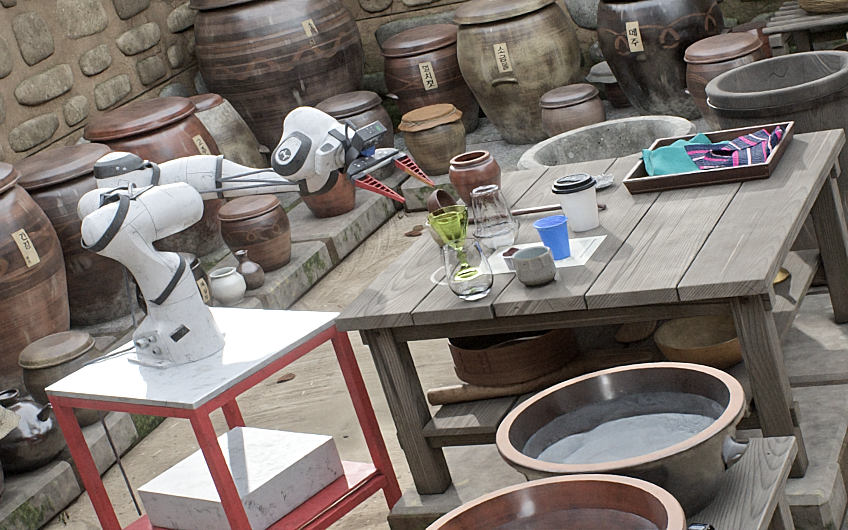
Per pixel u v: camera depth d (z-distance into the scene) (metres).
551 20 6.081
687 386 3.009
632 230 3.544
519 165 4.408
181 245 5.797
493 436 3.516
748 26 6.202
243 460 3.723
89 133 5.701
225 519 3.559
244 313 3.790
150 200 3.486
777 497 2.874
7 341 4.767
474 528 2.684
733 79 4.311
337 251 5.770
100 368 3.665
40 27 5.953
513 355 3.531
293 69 6.393
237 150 6.178
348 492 3.677
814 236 4.185
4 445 4.264
